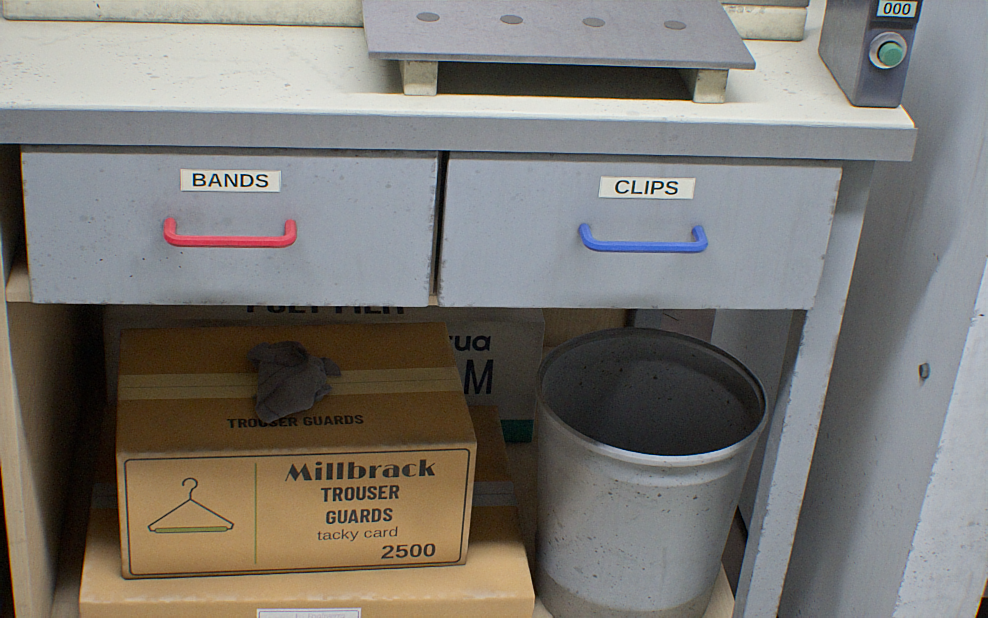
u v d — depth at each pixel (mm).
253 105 1543
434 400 1993
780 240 1677
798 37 1766
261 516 1933
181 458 1876
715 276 1691
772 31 1760
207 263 1621
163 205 1584
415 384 2019
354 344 2082
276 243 1574
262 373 1980
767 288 1705
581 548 2001
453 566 2021
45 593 1968
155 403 1946
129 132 1536
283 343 2037
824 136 1616
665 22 1653
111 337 2237
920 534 1844
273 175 1580
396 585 1985
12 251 1692
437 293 1678
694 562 2008
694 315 3045
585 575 2019
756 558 1929
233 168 1572
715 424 2116
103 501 2072
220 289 1638
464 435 1939
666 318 3032
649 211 1644
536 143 1587
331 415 1953
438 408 1980
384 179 1595
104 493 2085
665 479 1910
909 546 1857
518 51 1565
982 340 1716
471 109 1570
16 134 1525
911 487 1854
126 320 2226
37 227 1581
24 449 1789
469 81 1622
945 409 1764
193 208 1589
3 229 1629
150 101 1535
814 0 1878
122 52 1621
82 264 1607
